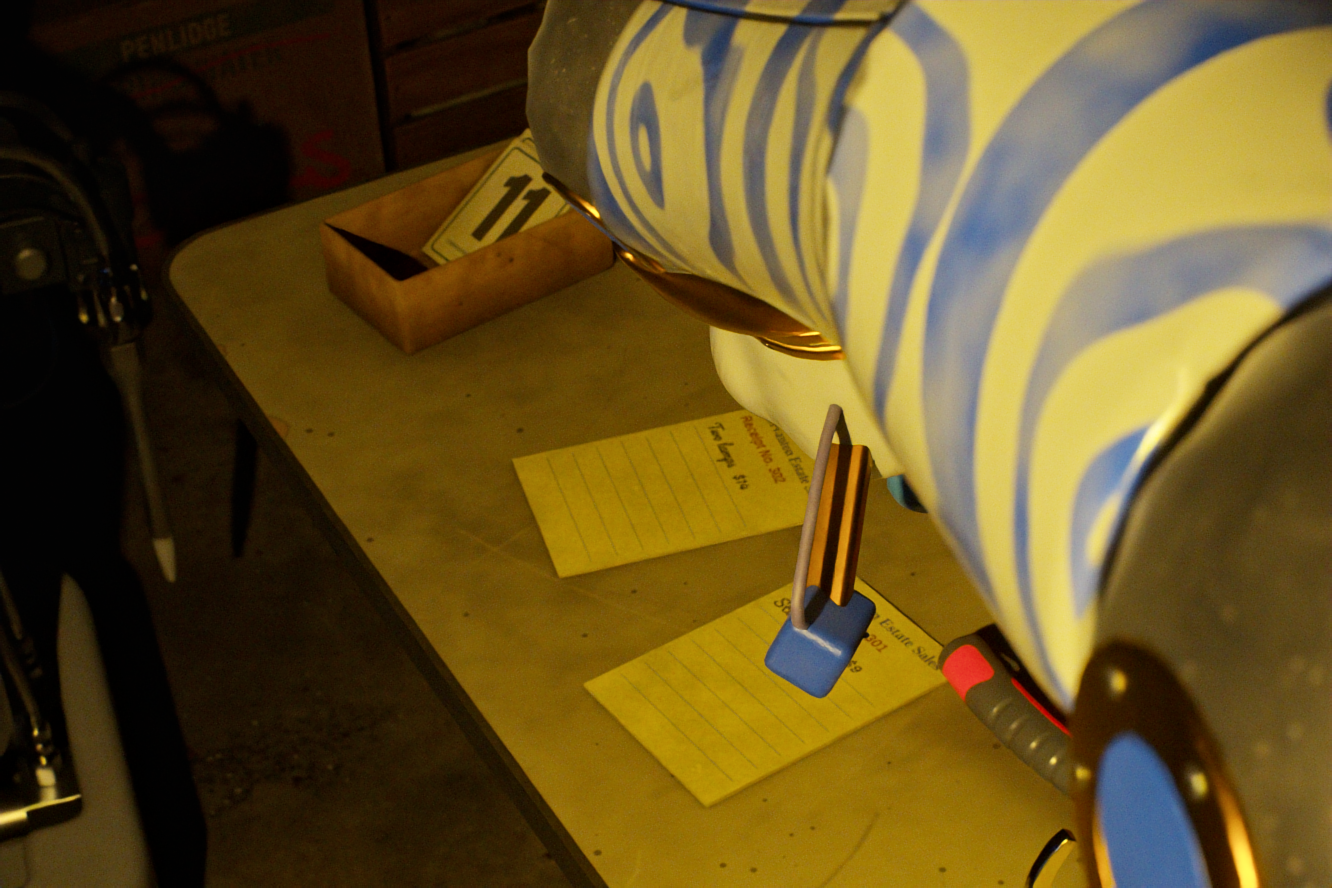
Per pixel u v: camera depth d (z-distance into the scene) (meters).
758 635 1.056
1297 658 0.198
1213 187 0.245
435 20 2.693
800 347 0.606
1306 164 0.242
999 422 0.258
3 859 1.852
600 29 0.498
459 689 1.041
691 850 0.964
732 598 1.078
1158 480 0.228
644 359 1.218
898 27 0.299
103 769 1.823
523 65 2.777
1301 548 0.201
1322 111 0.248
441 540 1.118
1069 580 0.244
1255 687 0.201
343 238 1.240
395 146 2.751
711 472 1.143
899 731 1.009
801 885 0.947
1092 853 0.234
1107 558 0.242
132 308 1.792
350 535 1.123
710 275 0.462
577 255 1.263
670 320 1.242
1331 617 0.197
